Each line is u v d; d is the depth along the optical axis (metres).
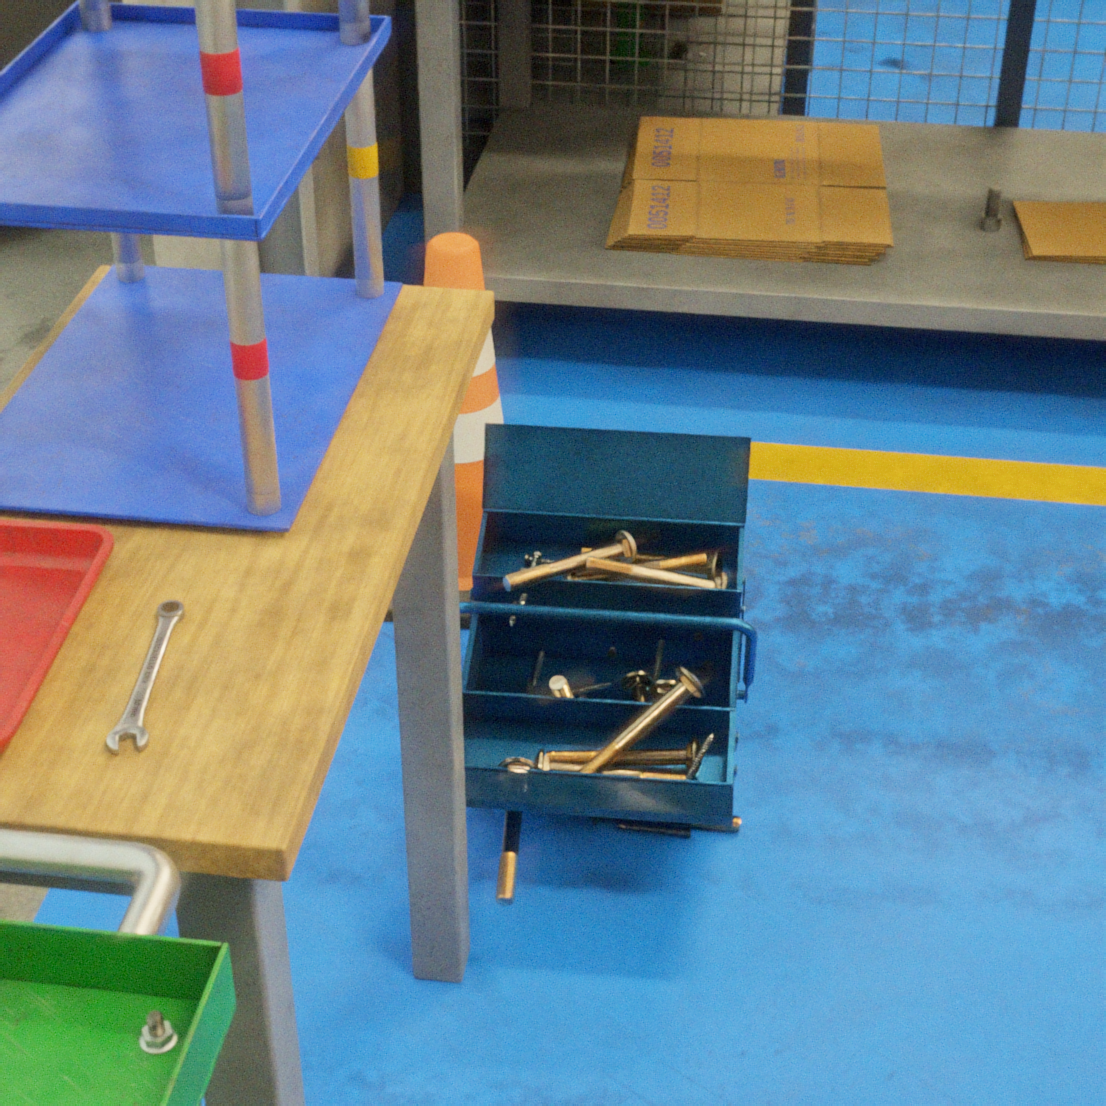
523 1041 1.827
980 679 2.292
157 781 1.047
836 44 4.126
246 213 1.129
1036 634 2.366
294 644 1.150
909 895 1.990
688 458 2.159
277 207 1.146
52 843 0.979
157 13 1.428
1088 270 2.757
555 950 1.925
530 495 2.183
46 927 0.925
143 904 0.942
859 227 2.797
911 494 2.632
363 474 1.310
